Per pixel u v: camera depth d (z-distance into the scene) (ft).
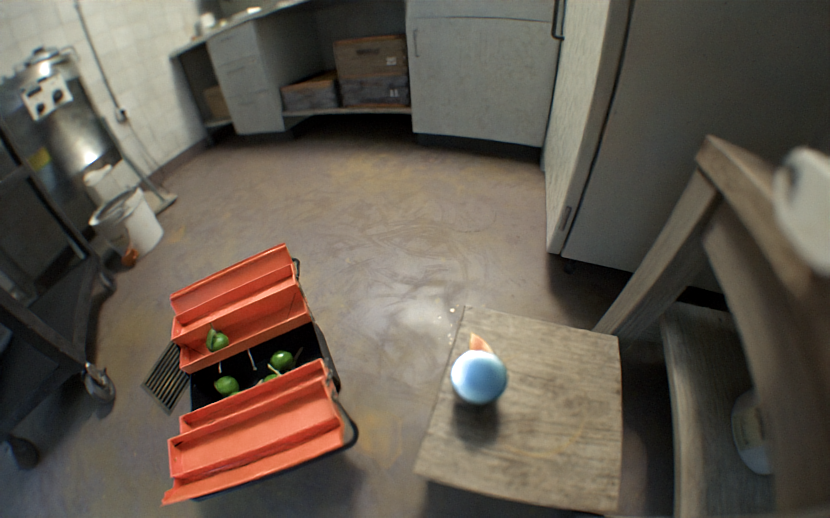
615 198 1.819
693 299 2.284
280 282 2.215
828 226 0.241
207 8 4.547
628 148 1.531
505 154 4.546
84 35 2.211
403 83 4.070
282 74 4.702
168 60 4.293
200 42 3.969
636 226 1.901
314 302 2.584
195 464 1.183
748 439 0.727
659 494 1.224
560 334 1.690
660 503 1.178
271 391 1.682
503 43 3.080
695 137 1.266
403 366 2.124
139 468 1.343
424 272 2.791
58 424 1.354
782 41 0.585
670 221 1.168
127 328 2.332
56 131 1.804
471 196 3.681
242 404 1.605
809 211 0.291
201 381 1.856
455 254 2.945
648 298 1.350
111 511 1.008
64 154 2.031
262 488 1.441
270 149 5.493
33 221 2.401
